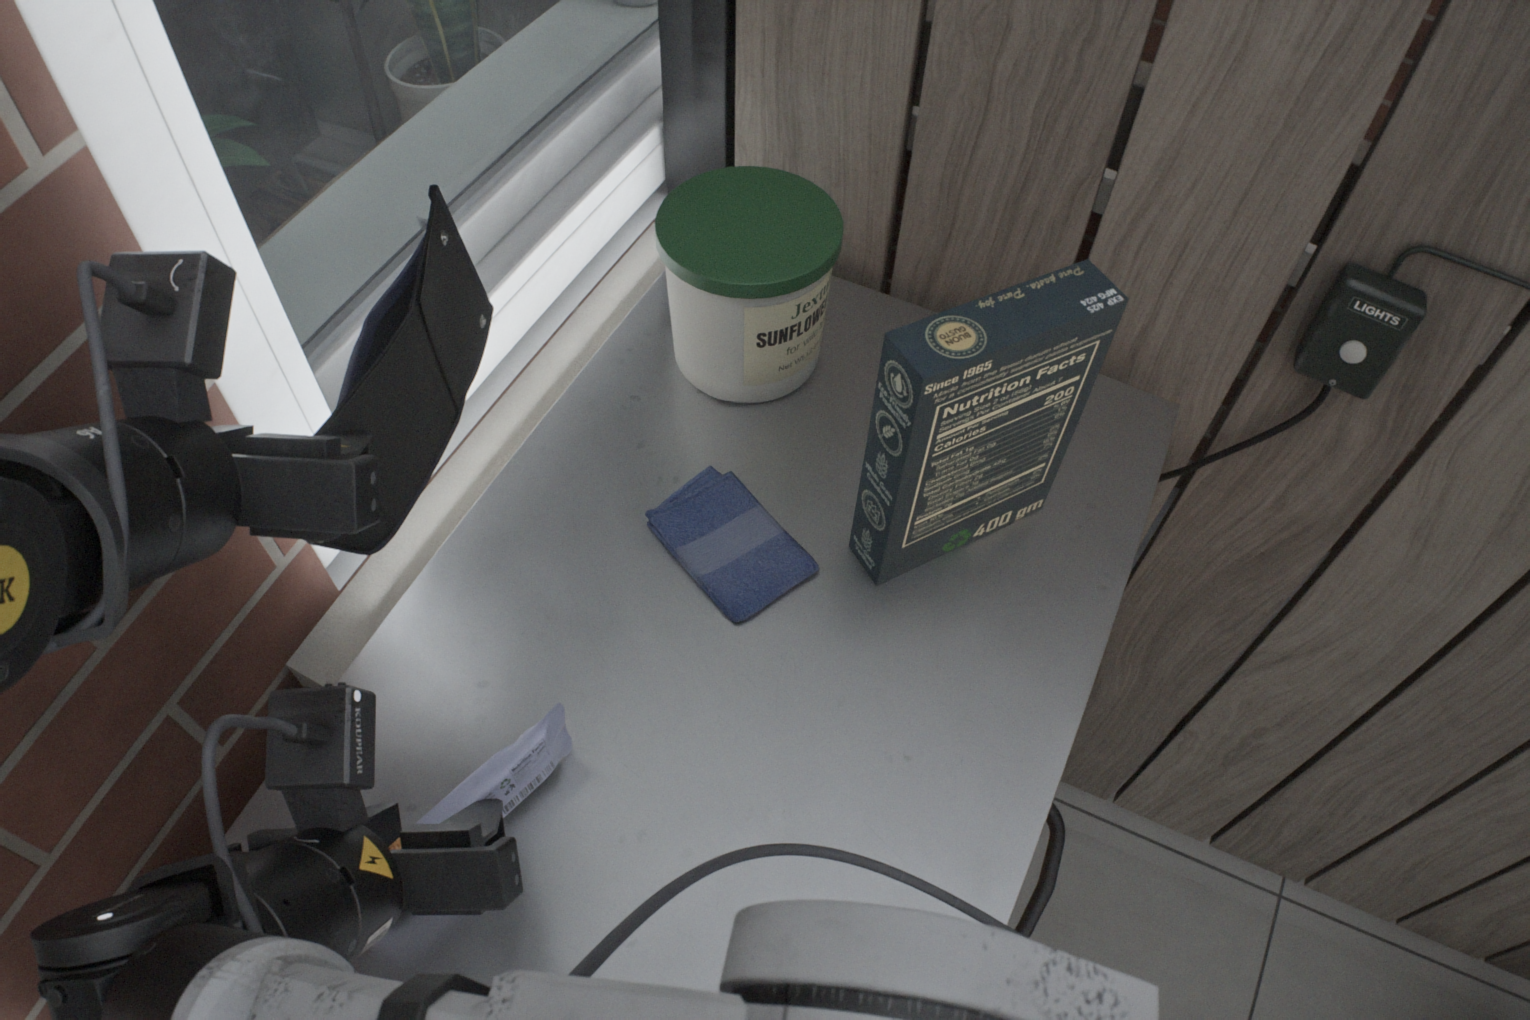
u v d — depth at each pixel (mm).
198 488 320
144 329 320
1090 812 1392
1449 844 1040
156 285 321
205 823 595
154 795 540
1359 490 748
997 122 663
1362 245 598
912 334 490
